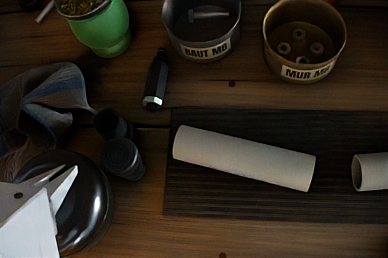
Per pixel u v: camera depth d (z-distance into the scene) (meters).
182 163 0.462
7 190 0.247
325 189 0.422
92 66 0.534
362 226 0.405
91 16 0.428
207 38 0.510
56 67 0.533
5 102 0.535
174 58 0.513
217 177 0.449
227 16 0.507
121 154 0.415
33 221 0.238
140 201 0.461
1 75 0.563
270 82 0.477
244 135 0.459
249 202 0.434
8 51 0.575
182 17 0.528
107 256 0.448
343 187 0.418
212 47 0.463
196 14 0.508
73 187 0.376
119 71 0.523
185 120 0.478
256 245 0.421
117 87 0.516
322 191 0.422
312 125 0.447
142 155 0.478
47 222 0.255
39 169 0.389
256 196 0.434
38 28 0.577
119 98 0.510
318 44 0.468
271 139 0.451
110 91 0.516
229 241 0.428
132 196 0.465
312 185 0.425
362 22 0.480
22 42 0.575
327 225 0.413
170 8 0.493
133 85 0.512
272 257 0.414
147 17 0.543
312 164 0.394
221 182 0.446
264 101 0.471
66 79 0.484
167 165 0.465
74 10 0.436
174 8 0.503
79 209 0.368
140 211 0.457
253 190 0.436
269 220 0.424
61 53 0.552
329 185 0.422
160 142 0.479
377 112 0.436
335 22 0.443
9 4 0.609
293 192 0.427
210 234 0.434
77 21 0.434
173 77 0.504
